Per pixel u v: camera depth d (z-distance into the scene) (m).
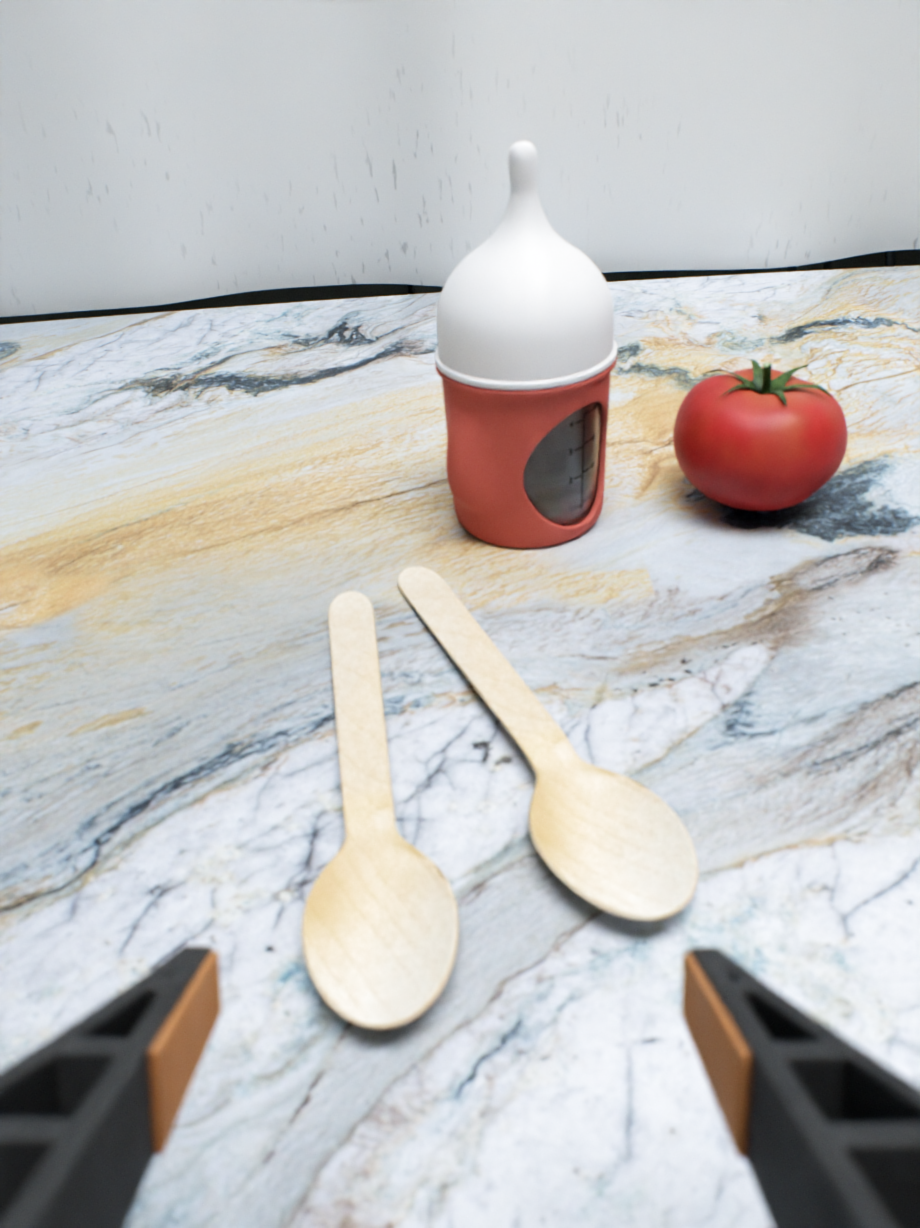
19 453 0.421
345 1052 0.183
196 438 0.420
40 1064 0.097
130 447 0.418
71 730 0.266
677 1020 0.183
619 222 0.558
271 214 0.569
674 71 0.509
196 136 0.538
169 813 0.237
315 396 0.449
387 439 0.405
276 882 0.217
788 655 0.270
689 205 0.549
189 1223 0.159
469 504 0.318
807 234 0.553
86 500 0.379
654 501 0.346
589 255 0.570
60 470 0.404
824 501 0.338
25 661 0.294
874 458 0.362
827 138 0.523
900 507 0.331
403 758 0.248
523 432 0.297
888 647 0.270
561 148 0.531
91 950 0.205
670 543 0.323
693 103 0.517
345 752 0.241
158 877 0.221
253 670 0.282
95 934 0.209
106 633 0.303
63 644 0.300
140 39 0.504
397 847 0.216
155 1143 0.102
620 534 0.330
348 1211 0.159
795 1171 0.086
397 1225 0.157
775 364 0.443
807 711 0.251
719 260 0.563
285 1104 0.175
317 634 0.294
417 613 0.300
